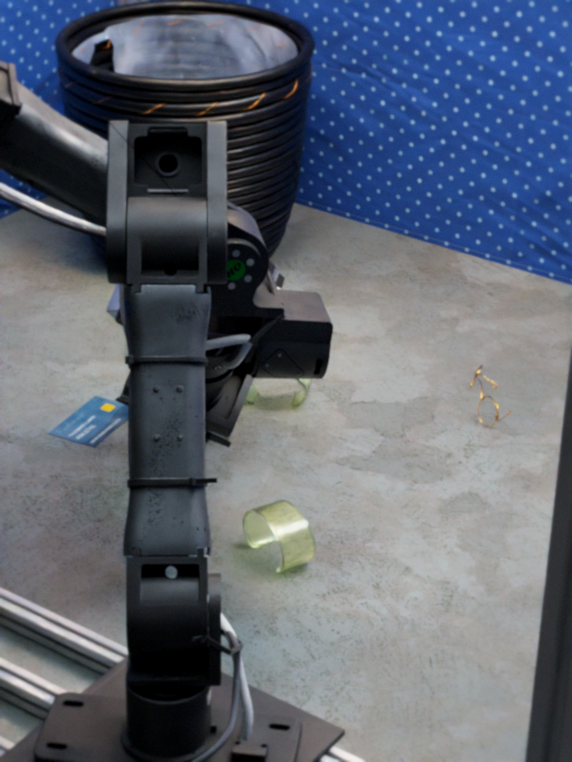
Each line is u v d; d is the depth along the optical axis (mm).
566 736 935
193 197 1271
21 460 1683
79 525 1588
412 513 1615
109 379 1824
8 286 2009
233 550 1558
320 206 2210
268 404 1785
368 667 1418
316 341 1424
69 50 1989
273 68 1899
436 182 2092
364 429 1745
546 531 1594
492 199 2056
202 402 1248
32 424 1742
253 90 1890
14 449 1700
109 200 1253
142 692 1253
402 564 1545
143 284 1246
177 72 2137
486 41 1977
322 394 1805
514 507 1627
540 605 1496
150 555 1240
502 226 2063
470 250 2103
